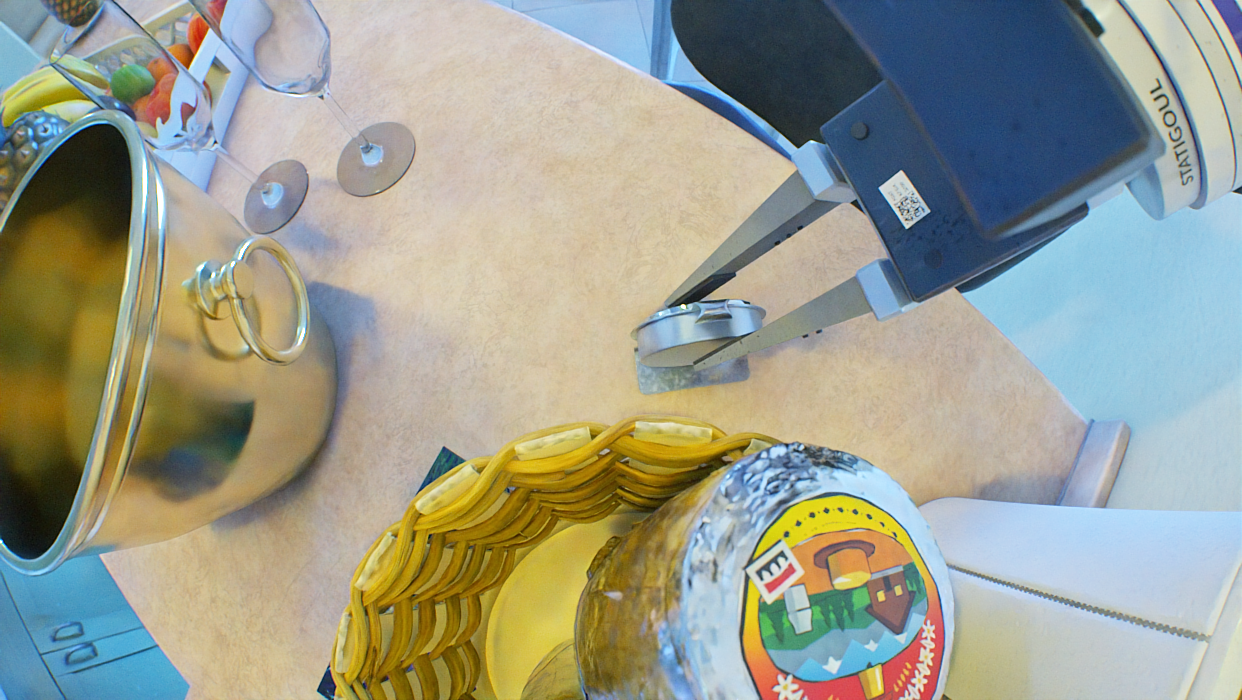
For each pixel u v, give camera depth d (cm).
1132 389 28.7
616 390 31.0
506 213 32.7
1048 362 43.2
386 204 32.9
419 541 19.2
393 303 31.8
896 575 13.7
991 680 15.8
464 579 22.8
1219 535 8.5
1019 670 14.2
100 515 11.8
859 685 11.4
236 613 28.4
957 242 13.7
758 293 31.9
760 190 33.0
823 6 39.3
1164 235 30.5
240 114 34.7
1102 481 26.2
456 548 21.6
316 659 28.1
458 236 32.5
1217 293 21.5
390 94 34.5
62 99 25.8
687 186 33.0
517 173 33.2
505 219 32.7
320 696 27.6
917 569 14.1
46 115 21.0
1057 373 40.7
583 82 34.4
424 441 30.5
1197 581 8.2
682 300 24.1
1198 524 9.9
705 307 22.4
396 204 32.9
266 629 28.3
